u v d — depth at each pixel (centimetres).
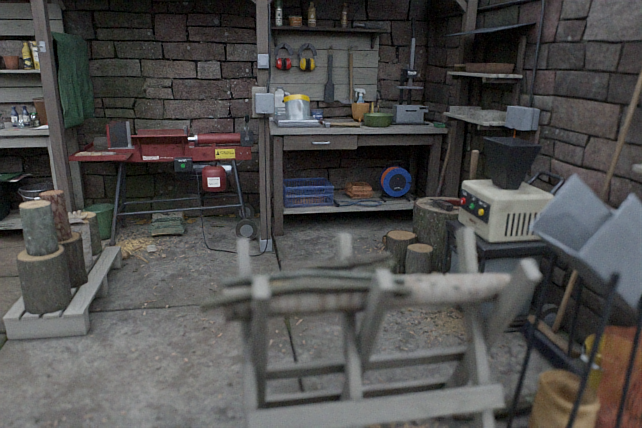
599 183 225.4
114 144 353.7
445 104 393.0
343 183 444.8
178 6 373.5
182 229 383.4
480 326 149.3
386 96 426.7
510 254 234.6
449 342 241.8
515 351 234.7
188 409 191.9
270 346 236.0
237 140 368.0
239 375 212.9
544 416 163.4
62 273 237.8
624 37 206.9
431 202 333.2
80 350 228.6
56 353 225.7
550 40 255.9
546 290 162.5
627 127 199.6
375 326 129.7
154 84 389.5
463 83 340.1
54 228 234.6
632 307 140.6
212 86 397.6
